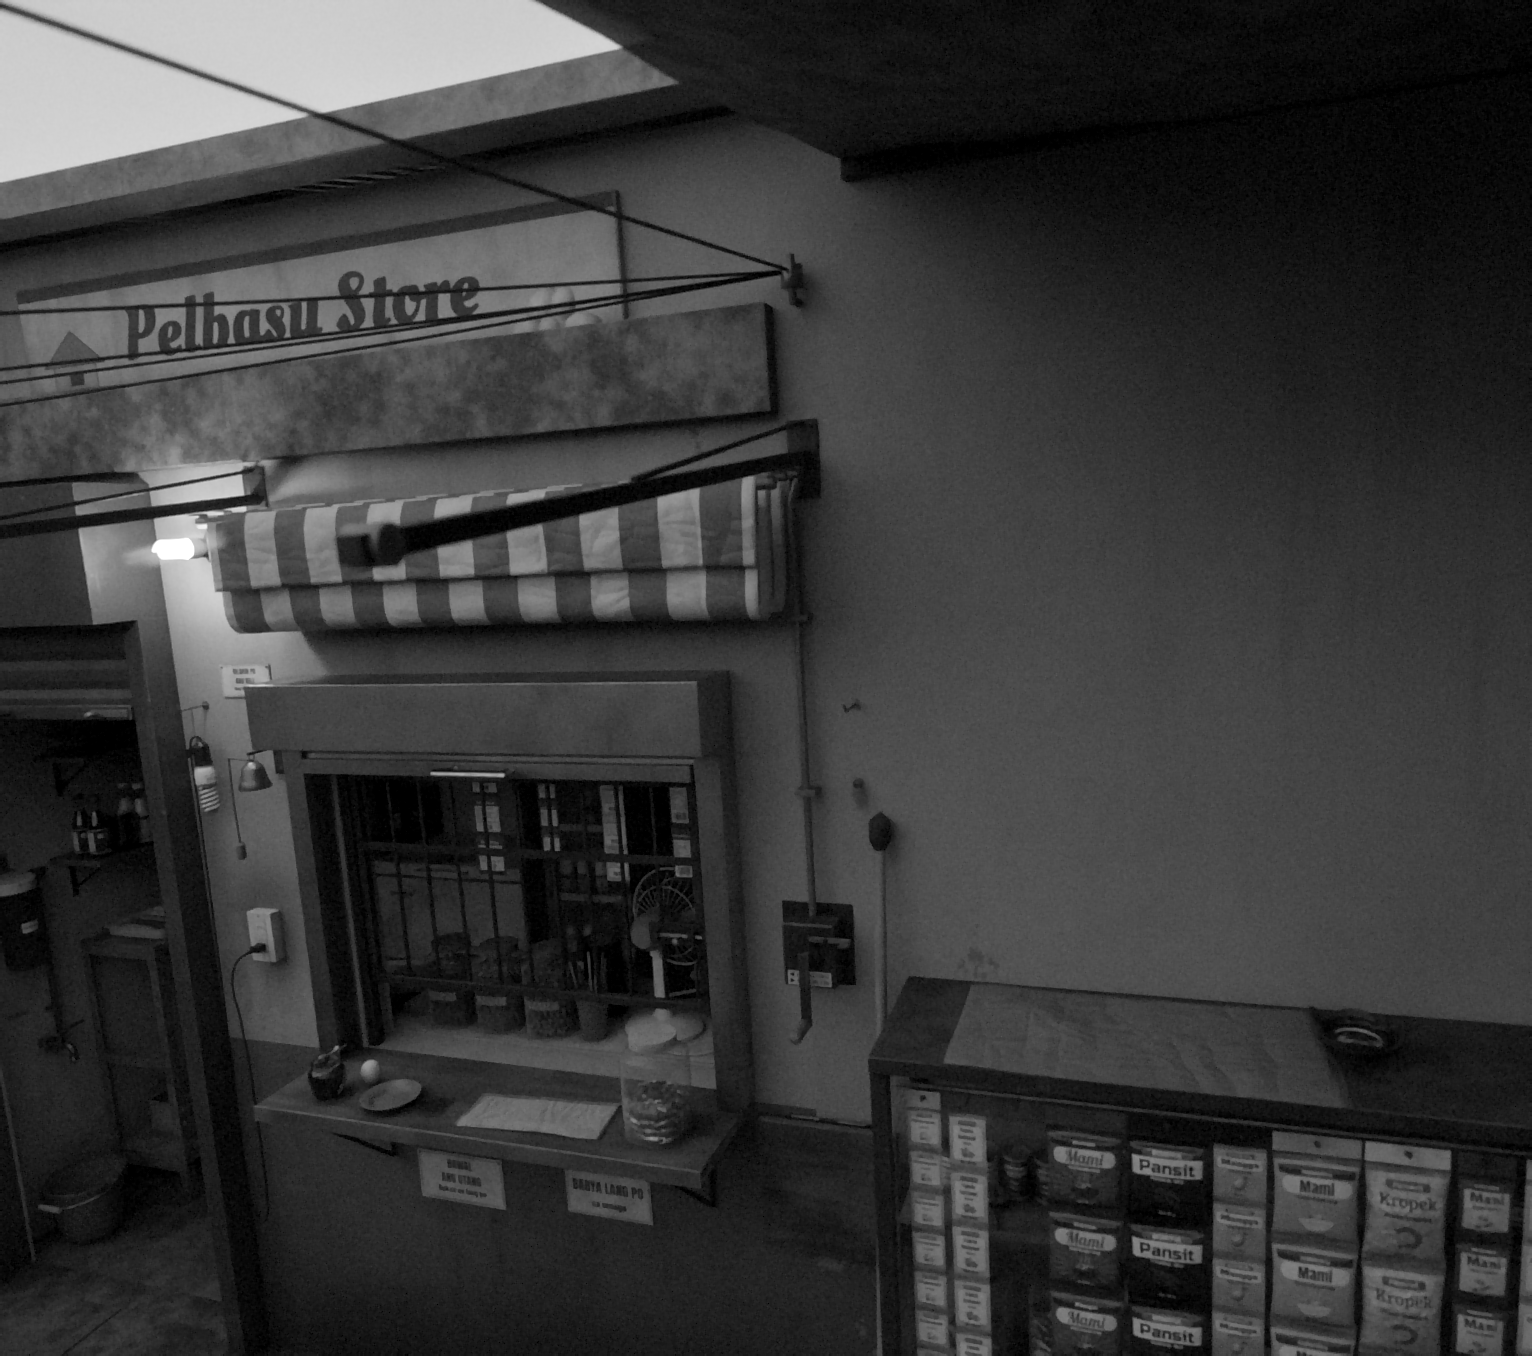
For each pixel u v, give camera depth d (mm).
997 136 1676
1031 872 2077
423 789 5028
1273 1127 1742
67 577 2468
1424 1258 1662
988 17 795
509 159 2177
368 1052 2642
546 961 2640
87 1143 3651
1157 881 2004
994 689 2042
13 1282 3276
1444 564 1775
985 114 1259
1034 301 1908
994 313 1933
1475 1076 1691
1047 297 1900
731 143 2031
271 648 2569
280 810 2641
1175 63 929
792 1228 2311
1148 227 1832
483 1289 2685
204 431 2466
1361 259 1742
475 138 2068
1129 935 2037
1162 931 2016
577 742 2149
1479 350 1711
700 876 2314
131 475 2618
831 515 2087
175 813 2671
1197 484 1873
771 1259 2405
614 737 2121
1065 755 2020
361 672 2498
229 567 2323
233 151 2180
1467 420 1732
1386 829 1867
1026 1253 2199
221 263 2411
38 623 2520
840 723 2150
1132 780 1989
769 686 2185
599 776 2235
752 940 2291
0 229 2459
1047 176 1869
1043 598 1986
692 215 2077
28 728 3464
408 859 4530
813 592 2123
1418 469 1764
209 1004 2766
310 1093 2456
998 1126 2173
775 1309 2423
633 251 2126
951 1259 2254
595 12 958
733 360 2047
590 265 2137
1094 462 1920
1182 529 1892
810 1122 2271
